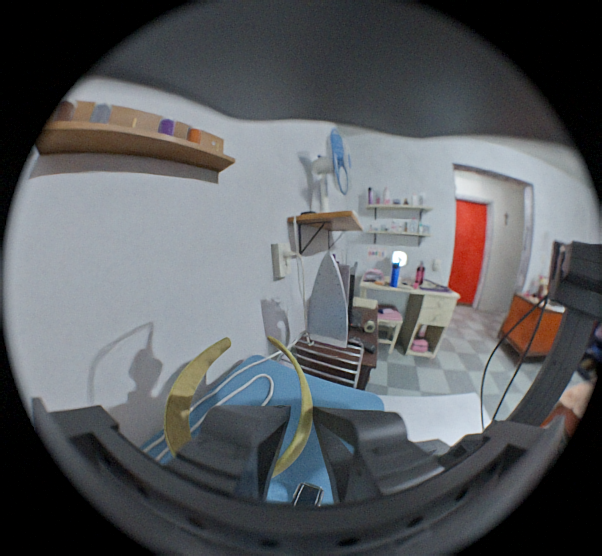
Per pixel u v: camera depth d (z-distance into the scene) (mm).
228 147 248
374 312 901
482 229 1486
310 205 700
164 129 95
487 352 896
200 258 258
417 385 885
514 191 817
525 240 592
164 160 142
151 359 167
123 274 129
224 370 326
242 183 317
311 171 666
